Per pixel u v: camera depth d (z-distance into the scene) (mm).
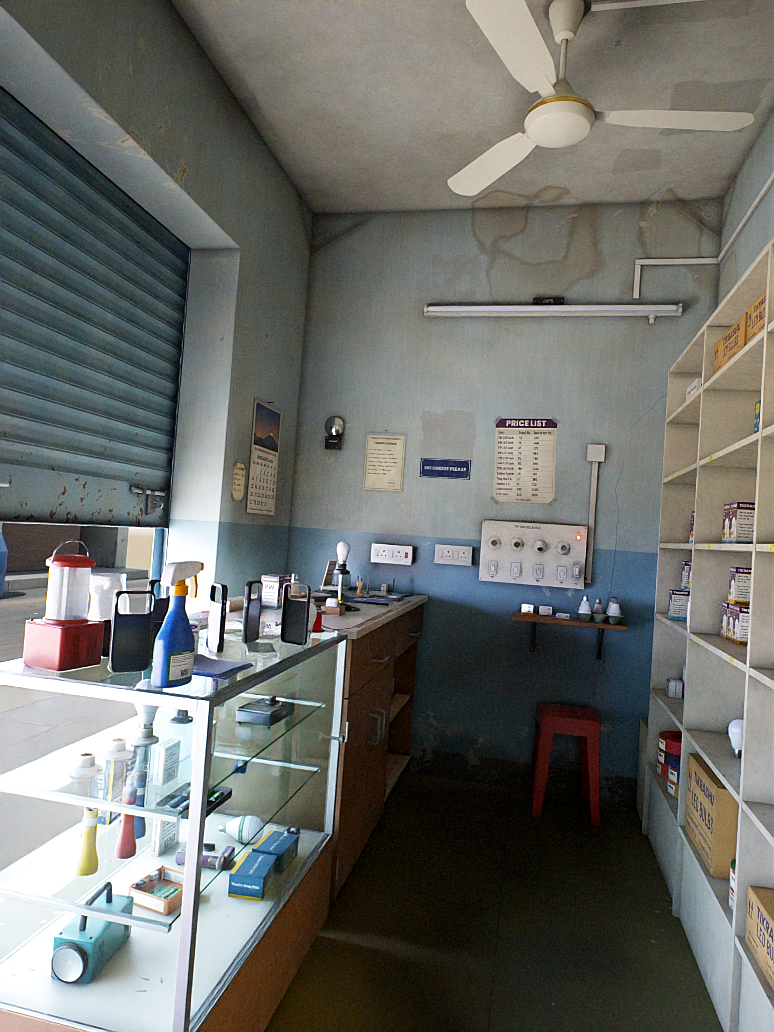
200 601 2828
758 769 1641
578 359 3363
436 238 3550
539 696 3331
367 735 2362
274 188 3167
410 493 3519
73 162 2232
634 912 2271
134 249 2582
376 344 3595
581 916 2224
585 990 1854
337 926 2071
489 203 3450
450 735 3417
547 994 1827
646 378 3289
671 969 1975
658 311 3262
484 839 2744
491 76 2503
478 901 2271
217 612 1566
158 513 2849
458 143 2944
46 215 2128
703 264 3256
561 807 3135
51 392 2199
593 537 3309
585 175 3126
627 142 2850
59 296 2207
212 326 2874
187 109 2388
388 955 1947
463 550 3402
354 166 3190
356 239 3646
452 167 3138
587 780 3246
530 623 3356
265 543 3329
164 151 2265
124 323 2544
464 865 2514
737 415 2291
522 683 3352
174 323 2897
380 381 3581
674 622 2592
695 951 2038
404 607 2823
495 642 3389
